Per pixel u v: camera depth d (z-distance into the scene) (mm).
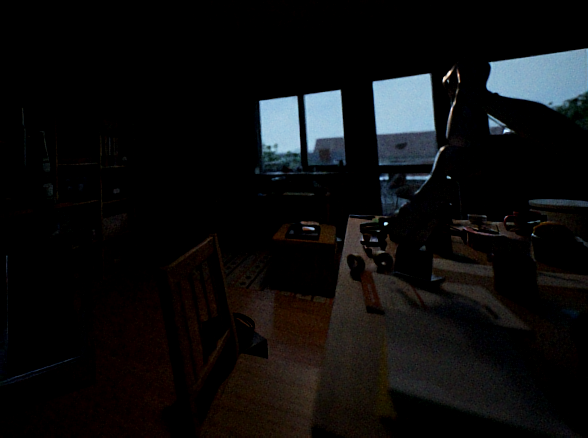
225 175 4654
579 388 464
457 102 831
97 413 1308
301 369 919
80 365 1463
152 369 1567
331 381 500
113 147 2861
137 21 2921
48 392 1441
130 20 2893
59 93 2757
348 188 3799
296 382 867
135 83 3758
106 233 2757
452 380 483
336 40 3649
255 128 4255
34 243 1406
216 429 729
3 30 2376
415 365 520
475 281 846
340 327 653
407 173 3627
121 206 3122
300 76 4034
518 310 689
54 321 1628
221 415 768
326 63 3963
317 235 2331
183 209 3755
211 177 4775
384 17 3074
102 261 2627
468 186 3225
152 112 4032
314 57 3850
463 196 3243
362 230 1396
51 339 1472
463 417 394
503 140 3245
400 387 458
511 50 3231
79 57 3017
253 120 4195
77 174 2498
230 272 2822
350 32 3423
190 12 2788
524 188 2754
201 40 3463
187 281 2670
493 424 384
